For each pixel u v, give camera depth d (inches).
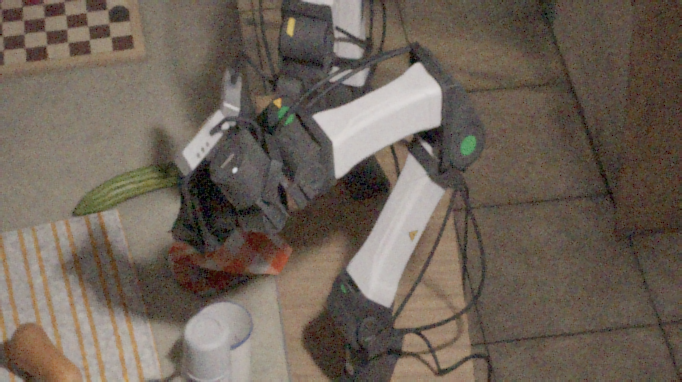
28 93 123.18
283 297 110.37
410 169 99.87
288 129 95.06
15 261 110.26
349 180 117.97
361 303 100.19
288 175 94.27
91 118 121.11
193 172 96.31
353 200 117.15
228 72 105.78
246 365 101.42
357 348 101.56
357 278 101.04
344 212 116.27
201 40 127.76
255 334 105.78
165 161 117.70
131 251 111.20
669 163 158.00
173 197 115.01
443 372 104.99
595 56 164.19
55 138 119.51
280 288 110.97
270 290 108.57
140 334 105.53
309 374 105.51
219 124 94.70
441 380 105.13
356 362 103.01
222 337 94.74
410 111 96.39
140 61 125.90
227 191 92.49
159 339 105.48
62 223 112.87
